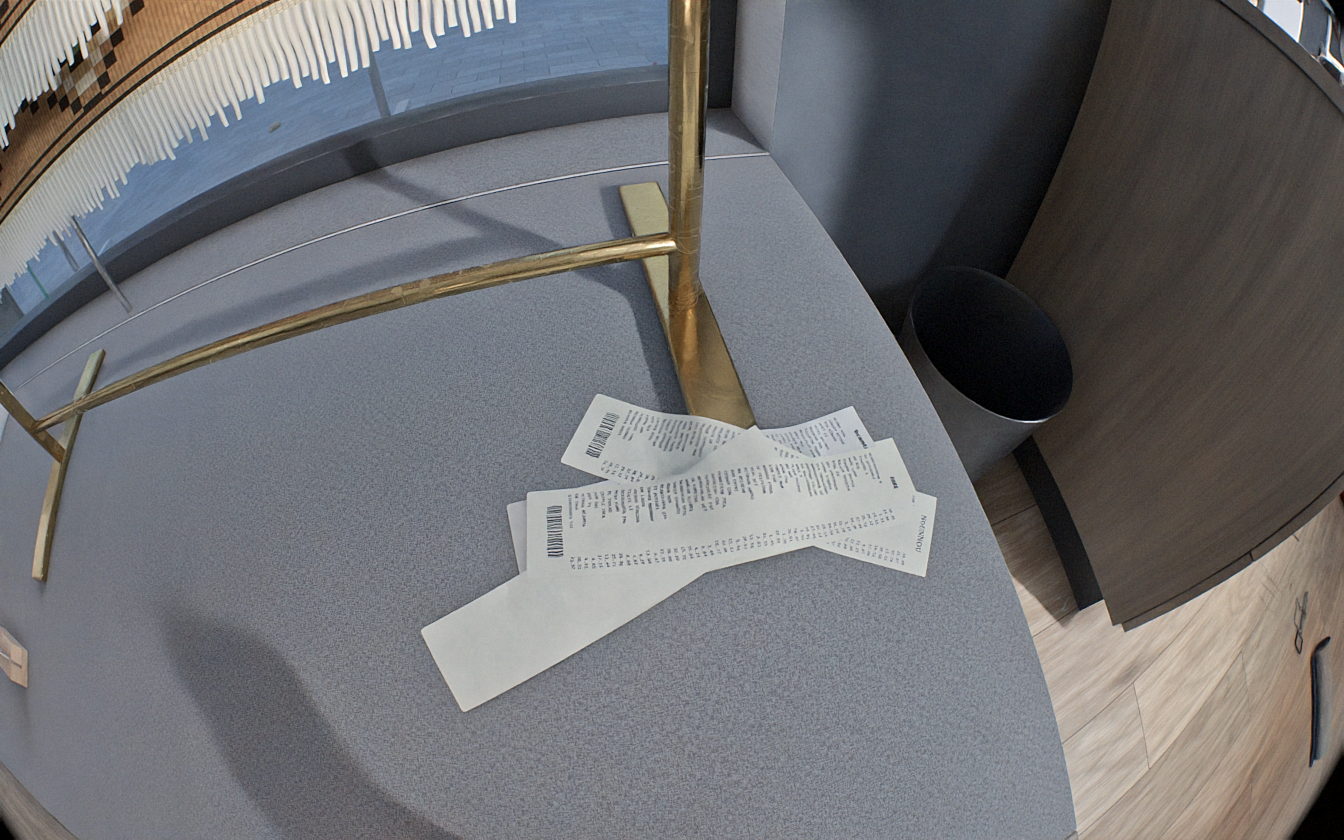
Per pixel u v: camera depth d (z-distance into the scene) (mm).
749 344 392
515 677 258
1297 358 204
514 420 358
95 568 260
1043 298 664
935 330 766
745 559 298
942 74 481
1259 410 274
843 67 469
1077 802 426
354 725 233
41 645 186
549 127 601
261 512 312
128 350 422
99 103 144
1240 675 422
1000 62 463
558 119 594
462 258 458
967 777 205
